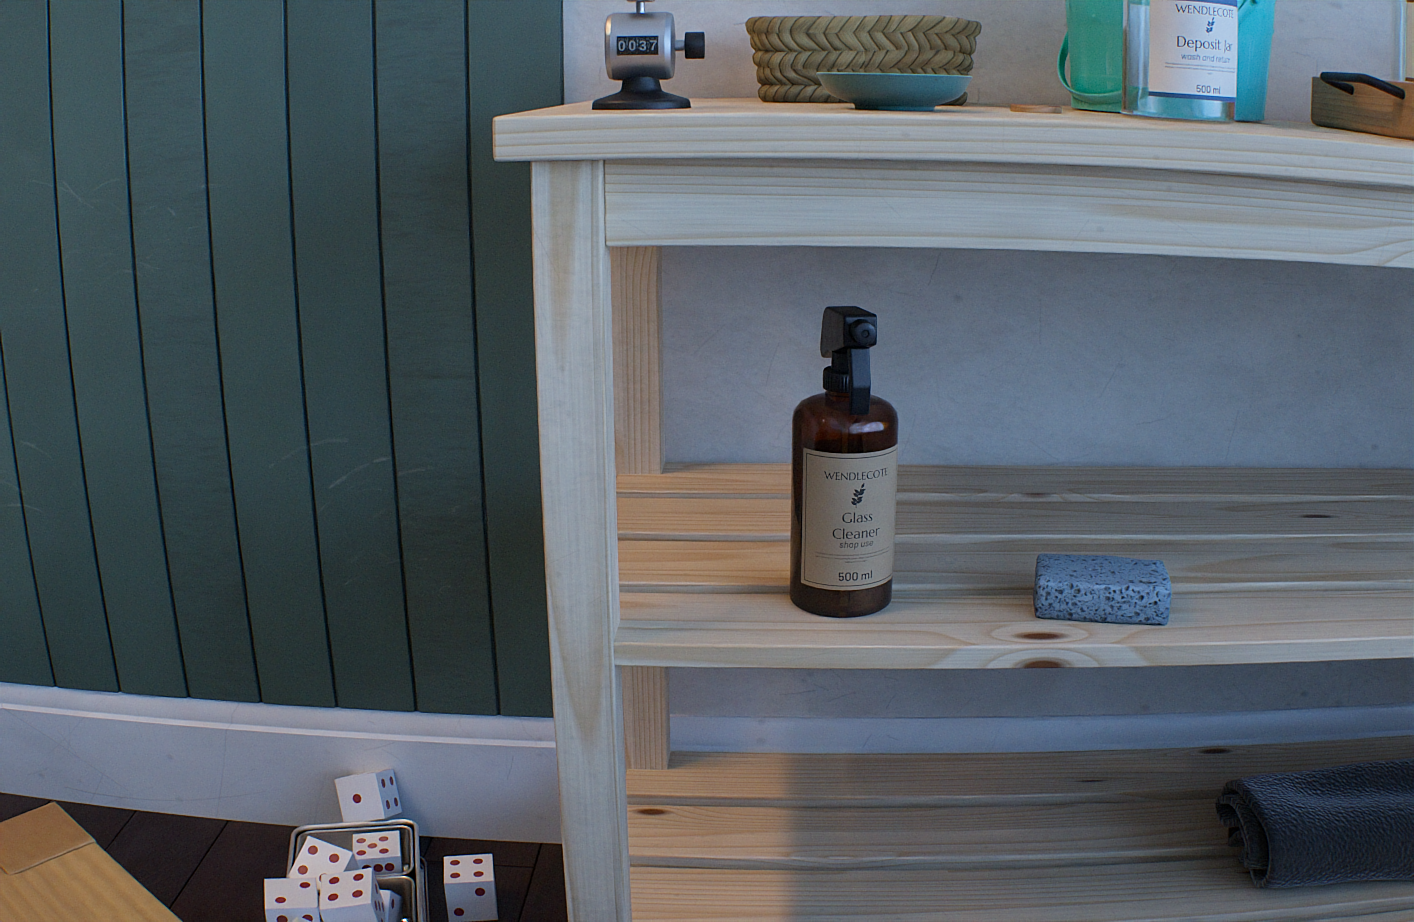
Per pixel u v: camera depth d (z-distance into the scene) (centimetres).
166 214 126.5
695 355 129.6
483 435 131.8
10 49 121.7
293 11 120.2
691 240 82.6
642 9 85.9
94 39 121.3
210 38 121.1
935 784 131.7
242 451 133.5
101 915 46.2
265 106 123.0
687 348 129.5
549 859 141.2
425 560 136.0
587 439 85.1
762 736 139.7
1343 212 79.8
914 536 109.8
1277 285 124.7
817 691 139.4
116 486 135.3
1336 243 80.4
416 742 141.5
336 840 136.1
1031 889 113.0
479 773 142.2
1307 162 76.2
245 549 136.7
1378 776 114.5
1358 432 128.6
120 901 47.2
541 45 120.5
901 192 81.1
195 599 138.8
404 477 133.5
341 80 122.1
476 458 132.5
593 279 82.1
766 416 131.1
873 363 129.1
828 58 100.5
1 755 145.9
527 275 127.0
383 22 120.3
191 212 126.4
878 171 80.8
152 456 134.4
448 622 137.9
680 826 124.8
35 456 134.8
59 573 138.8
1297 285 124.6
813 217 81.8
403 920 128.6
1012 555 104.8
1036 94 120.8
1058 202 80.8
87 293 129.2
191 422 132.9
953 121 76.8
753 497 121.1
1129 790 128.8
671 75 86.6
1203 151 76.4
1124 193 80.4
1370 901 106.5
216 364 130.9
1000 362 128.4
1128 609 90.6
